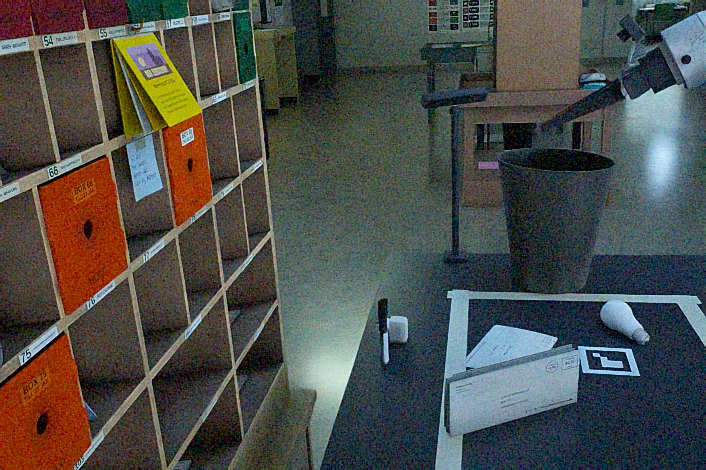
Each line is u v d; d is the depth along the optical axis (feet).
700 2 37.920
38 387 2.289
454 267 5.729
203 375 4.123
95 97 2.643
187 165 3.436
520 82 15.587
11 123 2.389
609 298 5.016
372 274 12.888
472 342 4.525
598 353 4.301
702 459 3.322
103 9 2.665
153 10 3.070
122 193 3.320
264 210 4.799
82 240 2.536
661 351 4.281
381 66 43.366
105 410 2.845
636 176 18.008
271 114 30.299
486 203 16.322
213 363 4.144
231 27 4.082
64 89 2.655
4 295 2.450
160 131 3.182
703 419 3.615
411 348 4.497
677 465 3.292
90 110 2.665
